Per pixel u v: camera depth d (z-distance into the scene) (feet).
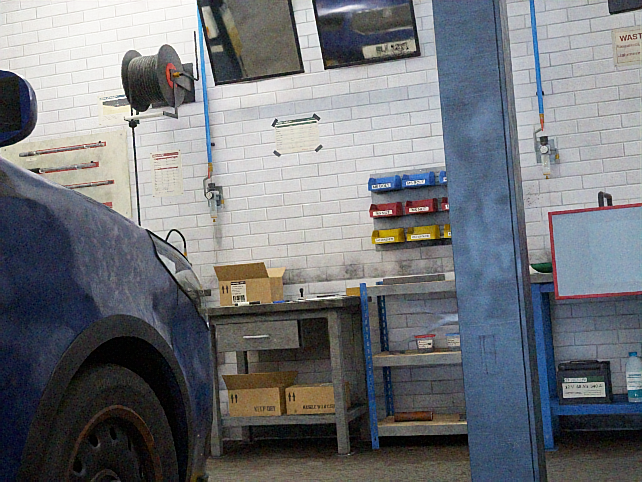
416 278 16.983
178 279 19.609
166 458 7.400
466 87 8.698
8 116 4.774
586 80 17.261
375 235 18.058
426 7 18.158
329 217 18.666
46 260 6.081
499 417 8.563
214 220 19.218
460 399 17.847
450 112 8.738
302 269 18.814
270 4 18.345
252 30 18.607
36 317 5.901
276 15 18.387
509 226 8.563
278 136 19.004
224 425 17.481
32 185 6.112
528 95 17.564
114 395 6.770
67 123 20.445
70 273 6.314
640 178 16.958
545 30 17.491
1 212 5.715
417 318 18.114
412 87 18.214
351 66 18.581
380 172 18.375
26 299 5.811
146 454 7.238
